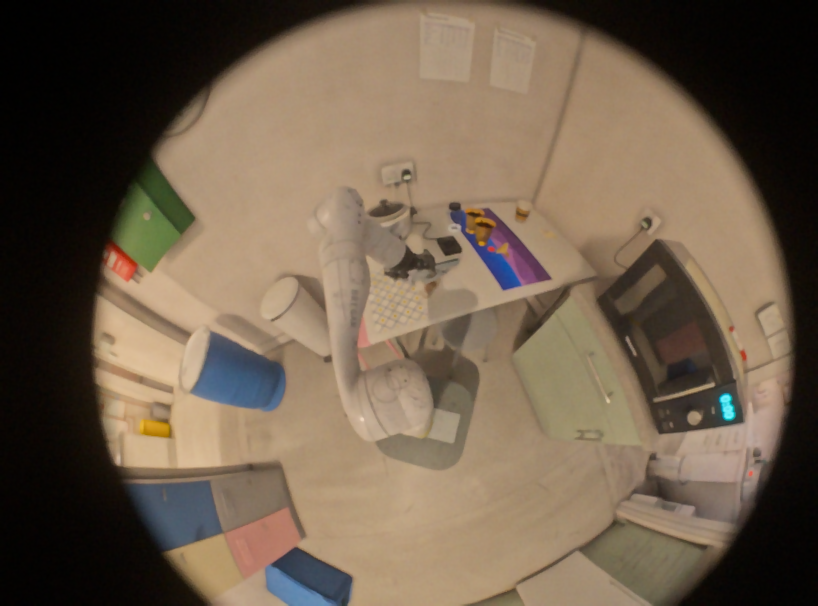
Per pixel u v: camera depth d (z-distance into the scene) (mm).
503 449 1075
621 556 390
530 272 683
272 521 559
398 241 356
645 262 268
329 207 203
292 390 1183
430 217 827
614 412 472
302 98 180
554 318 690
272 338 1223
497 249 720
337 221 200
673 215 277
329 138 375
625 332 391
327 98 224
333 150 428
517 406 1186
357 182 606
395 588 609
